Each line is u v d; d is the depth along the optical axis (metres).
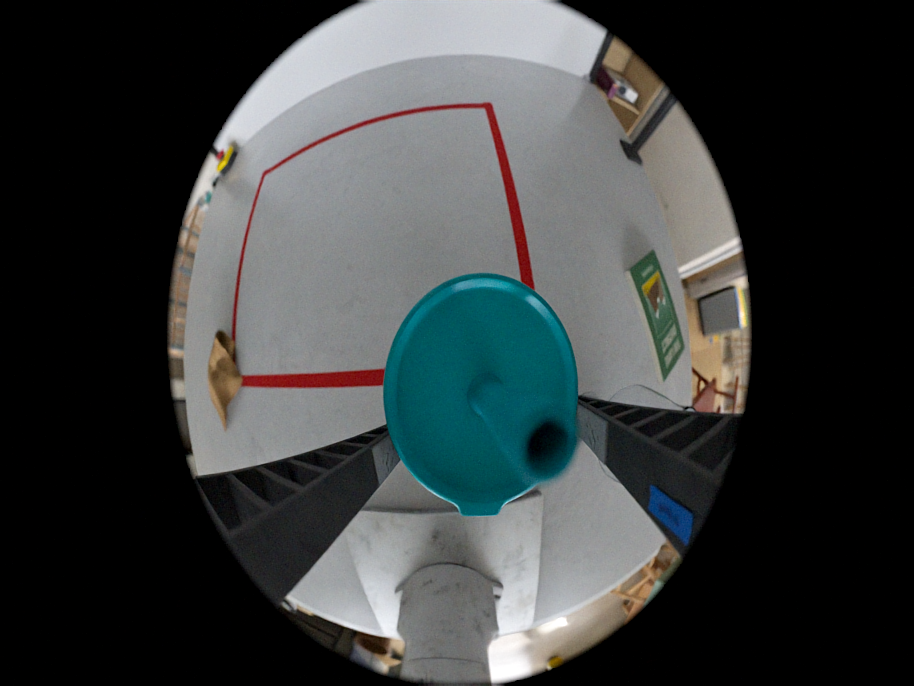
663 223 0.322
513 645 0.885
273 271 0.291
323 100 0.348
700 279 1.084
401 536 0.238
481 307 0.087
